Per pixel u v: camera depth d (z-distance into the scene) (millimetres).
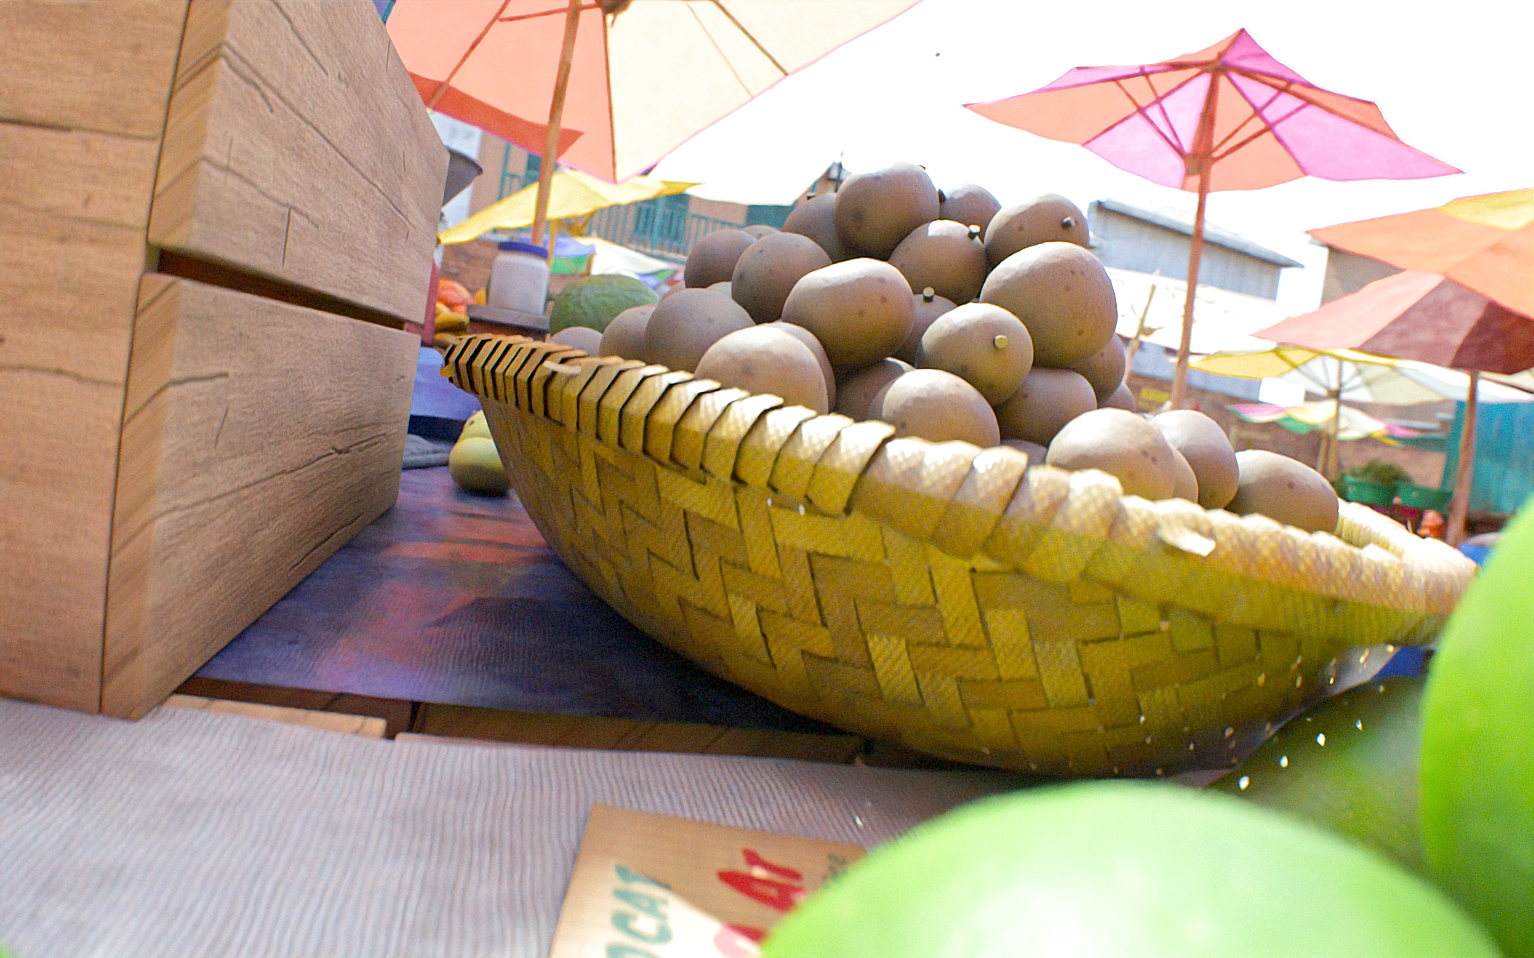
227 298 253
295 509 367
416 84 2909
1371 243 3588
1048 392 371
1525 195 3130
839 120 4651
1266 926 58
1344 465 12013
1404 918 61
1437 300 3905
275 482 333
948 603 237
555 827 224
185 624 257
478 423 822
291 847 190
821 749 335
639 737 318
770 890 204
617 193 5576
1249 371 7533
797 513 250
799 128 4784
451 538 549
